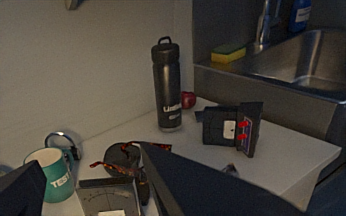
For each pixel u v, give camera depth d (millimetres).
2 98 620
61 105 706
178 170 74
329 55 1012
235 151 667
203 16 816
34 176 101
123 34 710
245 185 61
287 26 1012
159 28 761
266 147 664
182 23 795
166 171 75
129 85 793
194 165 76
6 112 639
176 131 765
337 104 618
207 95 903
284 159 624
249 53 900
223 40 907
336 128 687
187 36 827
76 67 682
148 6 712
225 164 635
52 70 653
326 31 988
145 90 834
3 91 615
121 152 711
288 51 984
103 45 694
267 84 722
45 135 720
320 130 672
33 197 99
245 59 877
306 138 672
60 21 613
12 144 683
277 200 54
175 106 718
